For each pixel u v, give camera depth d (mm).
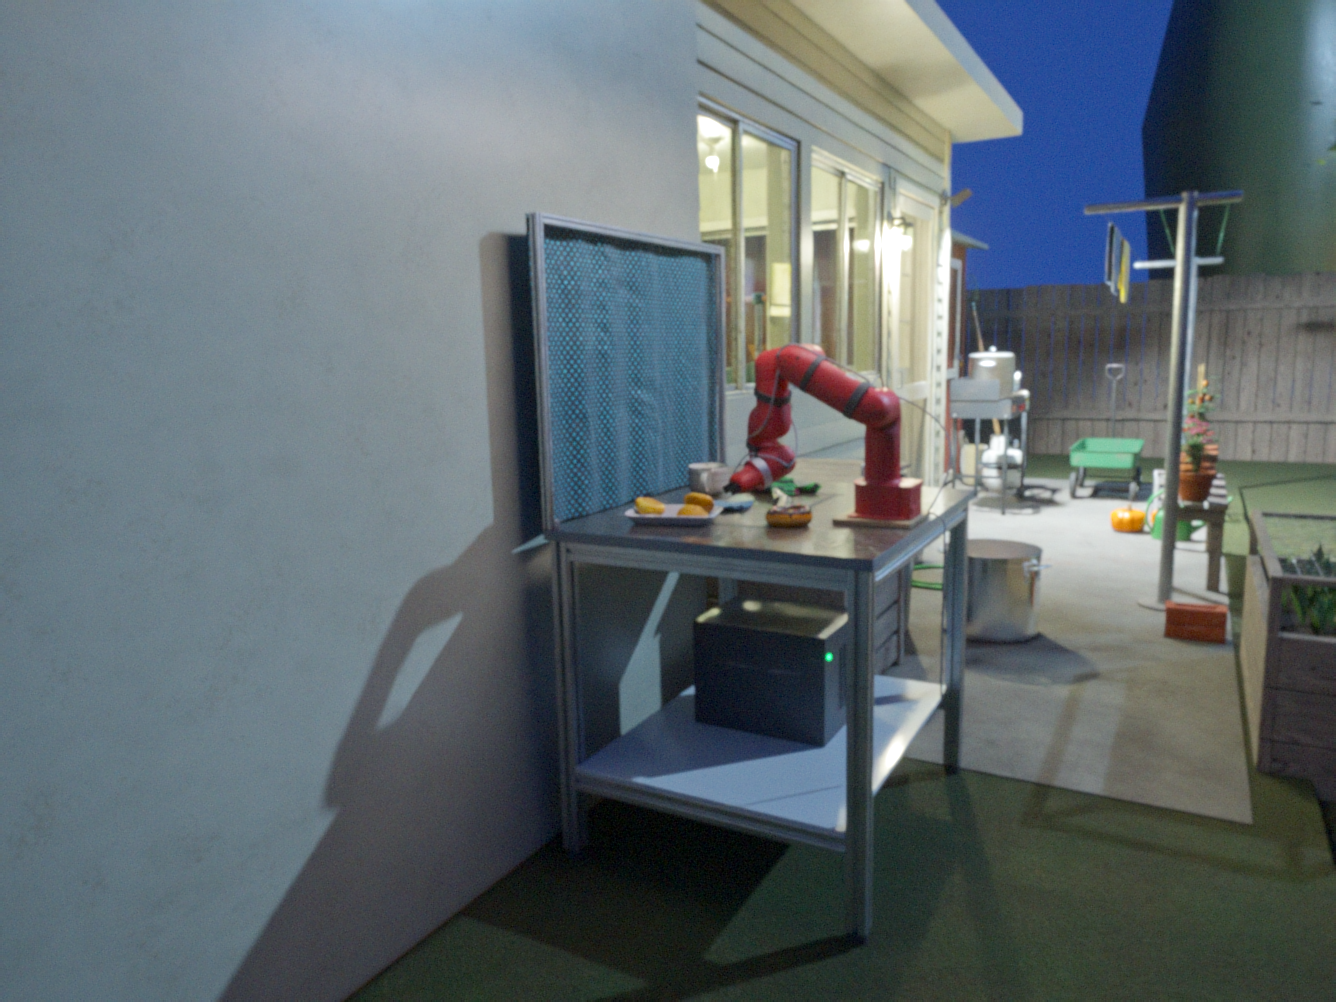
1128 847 2192
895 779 2563
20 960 1235
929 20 4109
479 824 2044
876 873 2109
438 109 1813
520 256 2056
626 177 2412
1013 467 7213
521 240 2056
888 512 2021
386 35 1690
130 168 1302
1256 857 2137
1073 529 5878
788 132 3820
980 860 2152
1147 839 2225
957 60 4594
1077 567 4891
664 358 2549
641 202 2482
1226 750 2685
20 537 1206
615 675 2503
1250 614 3110
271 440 1527
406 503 1798
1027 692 3165
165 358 1362
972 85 5029
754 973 1781
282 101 1509
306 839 1635
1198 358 9460
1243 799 2398
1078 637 3738
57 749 1261
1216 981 1729
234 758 1500
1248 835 2232
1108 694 3130
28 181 1191
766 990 1733
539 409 2033
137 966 1377
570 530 2058
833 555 1751
